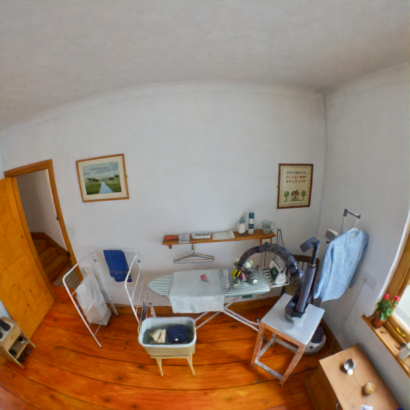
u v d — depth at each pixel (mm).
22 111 1091
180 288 1525
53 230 3001
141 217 1779
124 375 1284
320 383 900
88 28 483
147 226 1809
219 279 1628
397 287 870
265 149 1660
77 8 341
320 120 1594
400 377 510
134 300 2090
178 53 896
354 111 1171
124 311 2120
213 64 1086
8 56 383
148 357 1539
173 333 1302
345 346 1217
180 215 1796
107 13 430
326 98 1494
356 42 555
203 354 1609
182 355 1242
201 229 1851
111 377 1230
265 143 1643
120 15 466
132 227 1804
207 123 1566
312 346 1348
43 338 1433
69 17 369
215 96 1498
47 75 732
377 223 1069
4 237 1372
